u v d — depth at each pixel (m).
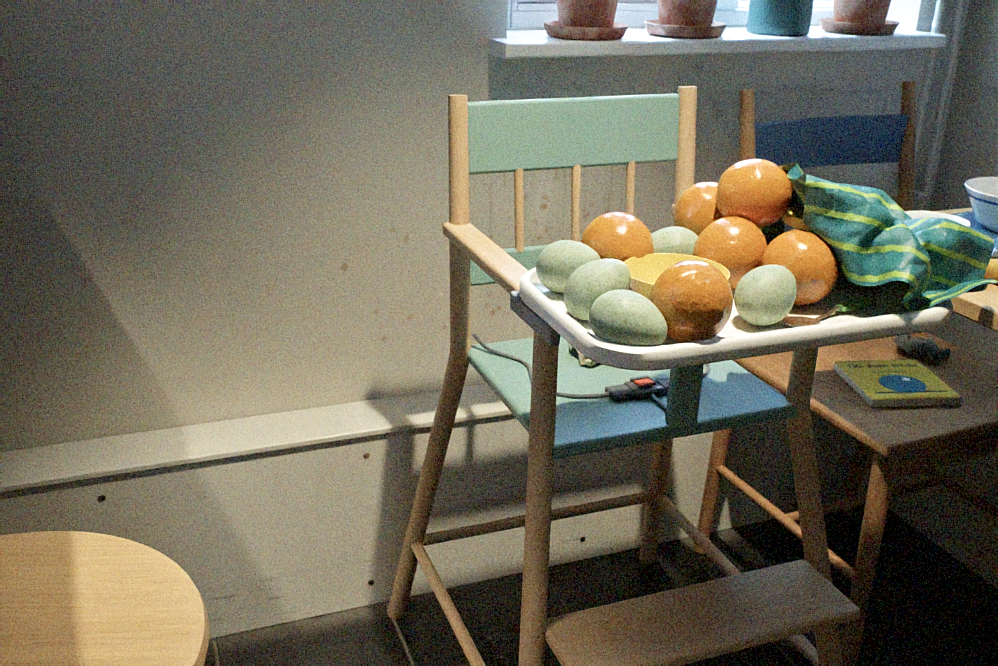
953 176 1.989
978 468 1.875
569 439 1.192
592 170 1.745
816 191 1.040
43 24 1.361
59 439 1.583
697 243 1.111
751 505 2.037
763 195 1.099
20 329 1.499
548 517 1.186
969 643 1.723
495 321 1.788
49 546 0.821
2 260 1.454
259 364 1.657
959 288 1.049
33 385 1.537
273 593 1.703
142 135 1.459
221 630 1.693
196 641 0.718
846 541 2.006
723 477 1.980
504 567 1.864
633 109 1.437
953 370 1.693
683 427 1.235
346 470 1.665
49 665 0.695
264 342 1.646
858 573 1.532
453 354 1.437
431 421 1.682
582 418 1.244
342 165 1.582
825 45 1.734
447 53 1.576
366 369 1.731
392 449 1.682
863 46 1.763
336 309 1.670
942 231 1.069
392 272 1.681
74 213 1.465
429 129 1.612
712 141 1.811
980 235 1.085
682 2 1.643
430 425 1.684
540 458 1.172
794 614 1.241
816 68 1.833
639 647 1.178
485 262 1.240
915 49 1.897
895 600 1.830
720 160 1.832
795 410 1.292
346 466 1.662
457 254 1.391
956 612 1.802
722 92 1.781
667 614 1.236
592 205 1.771
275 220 1.577
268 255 1.594
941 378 1.661
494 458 1.764
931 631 1.751
